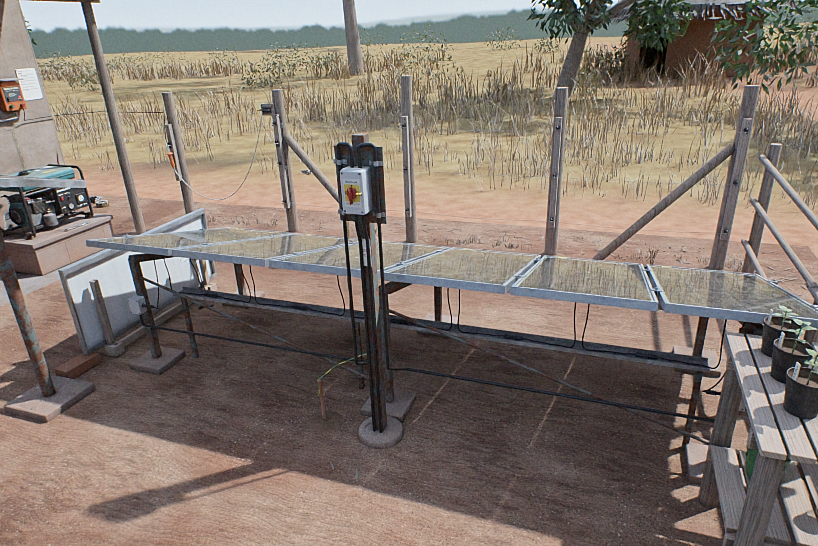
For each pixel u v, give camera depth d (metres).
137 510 2.313
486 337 2.599
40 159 5.409
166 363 3.281
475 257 3.122
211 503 2.329
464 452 2.546
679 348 3.206
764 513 1.568
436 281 2.362
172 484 2.438
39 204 4.699
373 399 2.571
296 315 3.853
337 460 2.529
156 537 2.183
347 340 3.514
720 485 1.887
